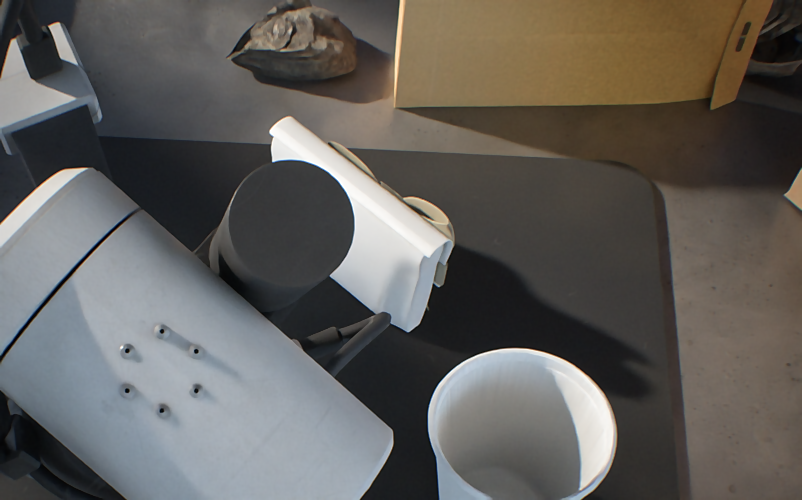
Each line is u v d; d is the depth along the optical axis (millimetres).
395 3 844
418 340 716
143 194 767
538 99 796
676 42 759
